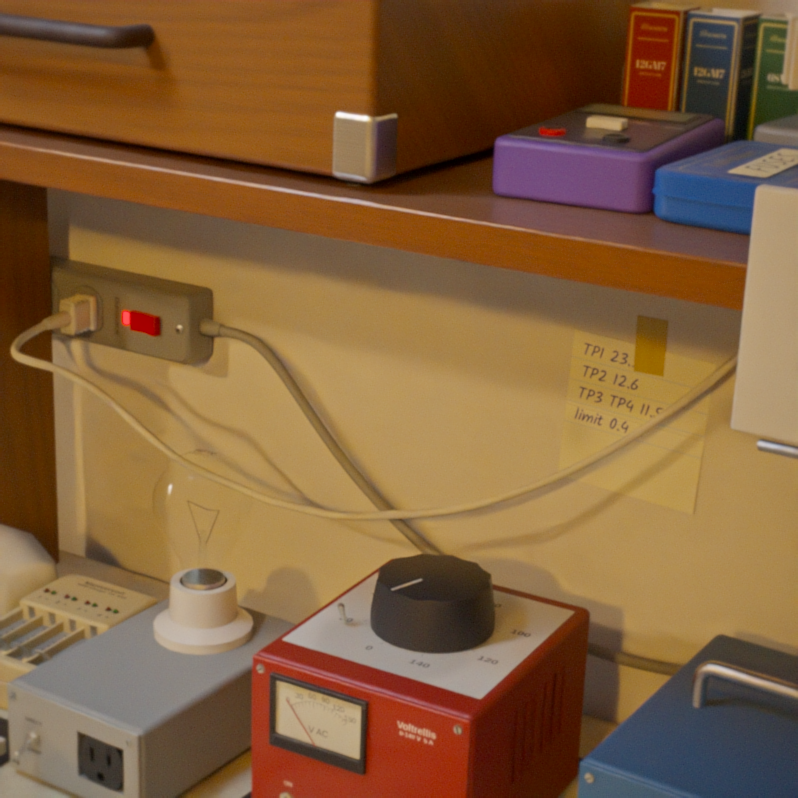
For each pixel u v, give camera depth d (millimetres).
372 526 1132
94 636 1088
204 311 1144
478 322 1046
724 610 1009
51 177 777
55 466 1225
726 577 1003
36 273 1168
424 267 1057
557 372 1026
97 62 763
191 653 995
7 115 801
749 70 825
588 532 1045
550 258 653
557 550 1060
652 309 982
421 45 712
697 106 826
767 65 809
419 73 715
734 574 1000
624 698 1063
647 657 1046
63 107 781
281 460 1158
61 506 1282
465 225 669
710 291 622
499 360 1046
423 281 1060
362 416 1112
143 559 1251
